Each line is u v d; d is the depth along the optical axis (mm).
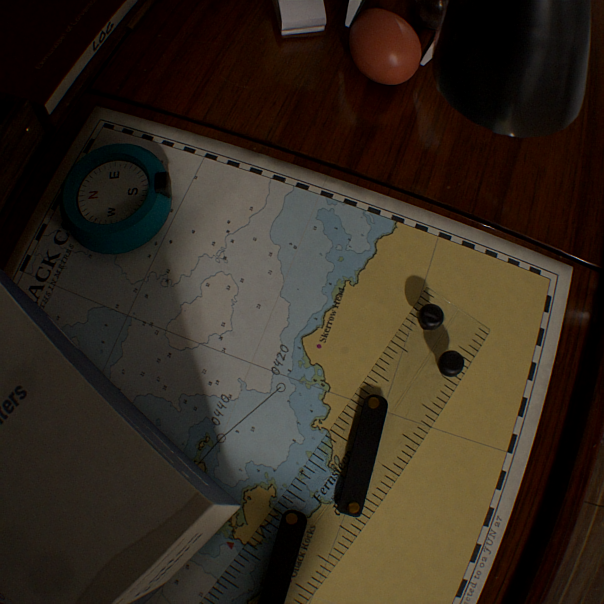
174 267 455
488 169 492
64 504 236
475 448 416
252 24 538
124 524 235
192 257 458
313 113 504
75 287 447
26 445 244
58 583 224
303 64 522
